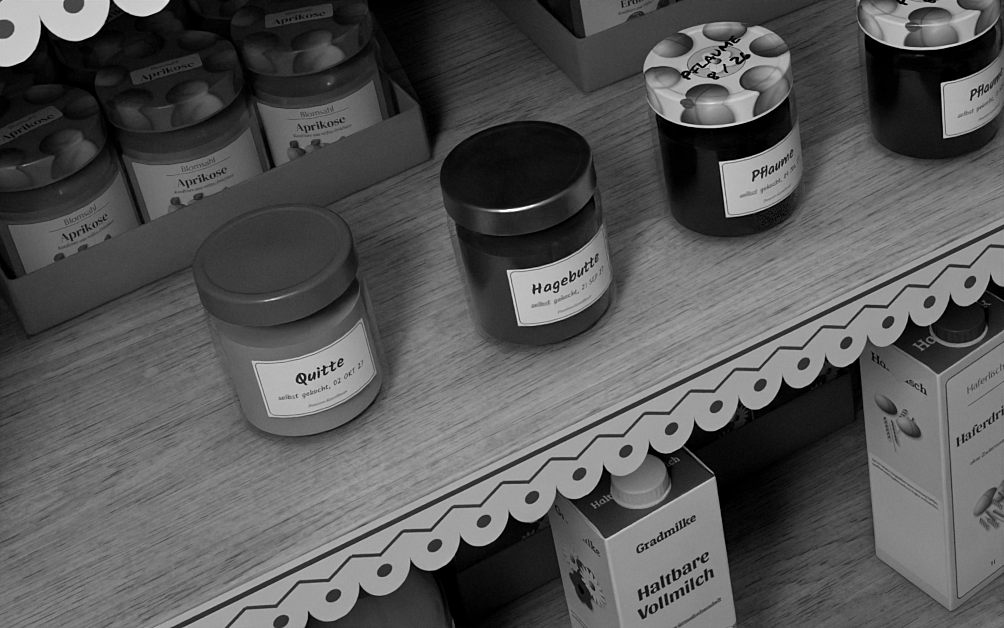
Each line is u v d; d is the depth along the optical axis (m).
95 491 0.981
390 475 0.966
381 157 1.141
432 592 1.142
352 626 1.110
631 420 1.000
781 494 1.407
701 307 1.034
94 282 1.081
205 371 1.040
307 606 0.951
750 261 1.058
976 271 1.075
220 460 0.987
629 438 1.005
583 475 1.001
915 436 1.243
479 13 1.277
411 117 1.139
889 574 1.341
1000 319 1.223
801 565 1.355
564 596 1.358
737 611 1.331
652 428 1.009
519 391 1.001
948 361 1.200
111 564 0.942
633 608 1.159
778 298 1.033
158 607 0.918
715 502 1.159
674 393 1.006
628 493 1.132
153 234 1.086
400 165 1.150
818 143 1.131
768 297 1.034
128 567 0.939
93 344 1.067
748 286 1.043
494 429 0.982
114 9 1.146
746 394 1.032
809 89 1.172
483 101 1.201
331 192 1.134
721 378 1.017
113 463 0.995
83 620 0.917
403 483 0.960
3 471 0.999
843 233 1.067
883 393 1.249
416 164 1.156
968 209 1.071
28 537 0.962
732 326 1.020
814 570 1.351
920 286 1.059
